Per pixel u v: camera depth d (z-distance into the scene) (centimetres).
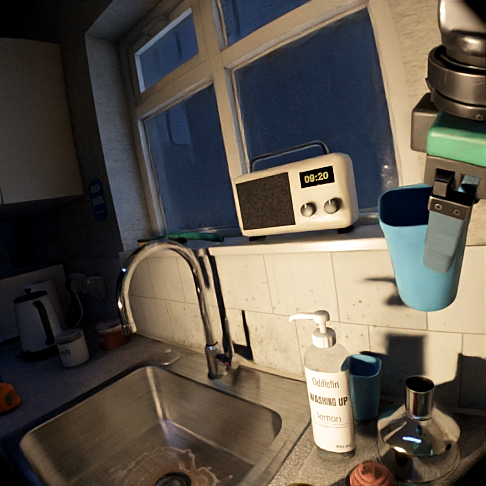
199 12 74.5
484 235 36.8
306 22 57.4
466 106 11.9
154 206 103.9
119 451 67.4
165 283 85.5
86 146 100.8
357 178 61.4
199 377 68.3
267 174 59.2
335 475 36.7
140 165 103.8
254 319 66.2
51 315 96.3
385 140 56.3
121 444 69.1
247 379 64.3
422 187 22.7
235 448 61.5
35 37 117.3
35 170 94.5
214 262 70.4
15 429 53.9
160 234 105.3
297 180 55.6
